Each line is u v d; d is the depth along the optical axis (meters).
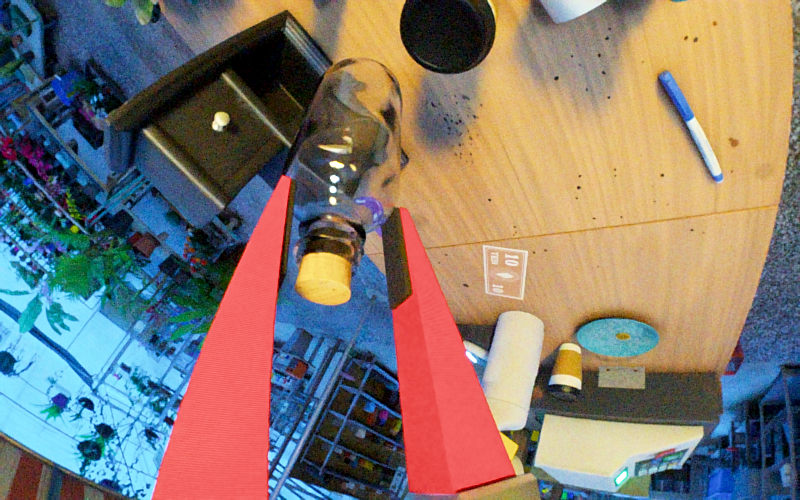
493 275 0.534
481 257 0.514
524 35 0.257
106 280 2.547
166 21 1.467
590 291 0.471
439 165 0.410
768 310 1.294
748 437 1.822
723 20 0.171
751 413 2.100
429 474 0.064
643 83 0.241
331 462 4.187
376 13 0.292
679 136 0.256
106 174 3.773
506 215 0.428
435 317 0.085
